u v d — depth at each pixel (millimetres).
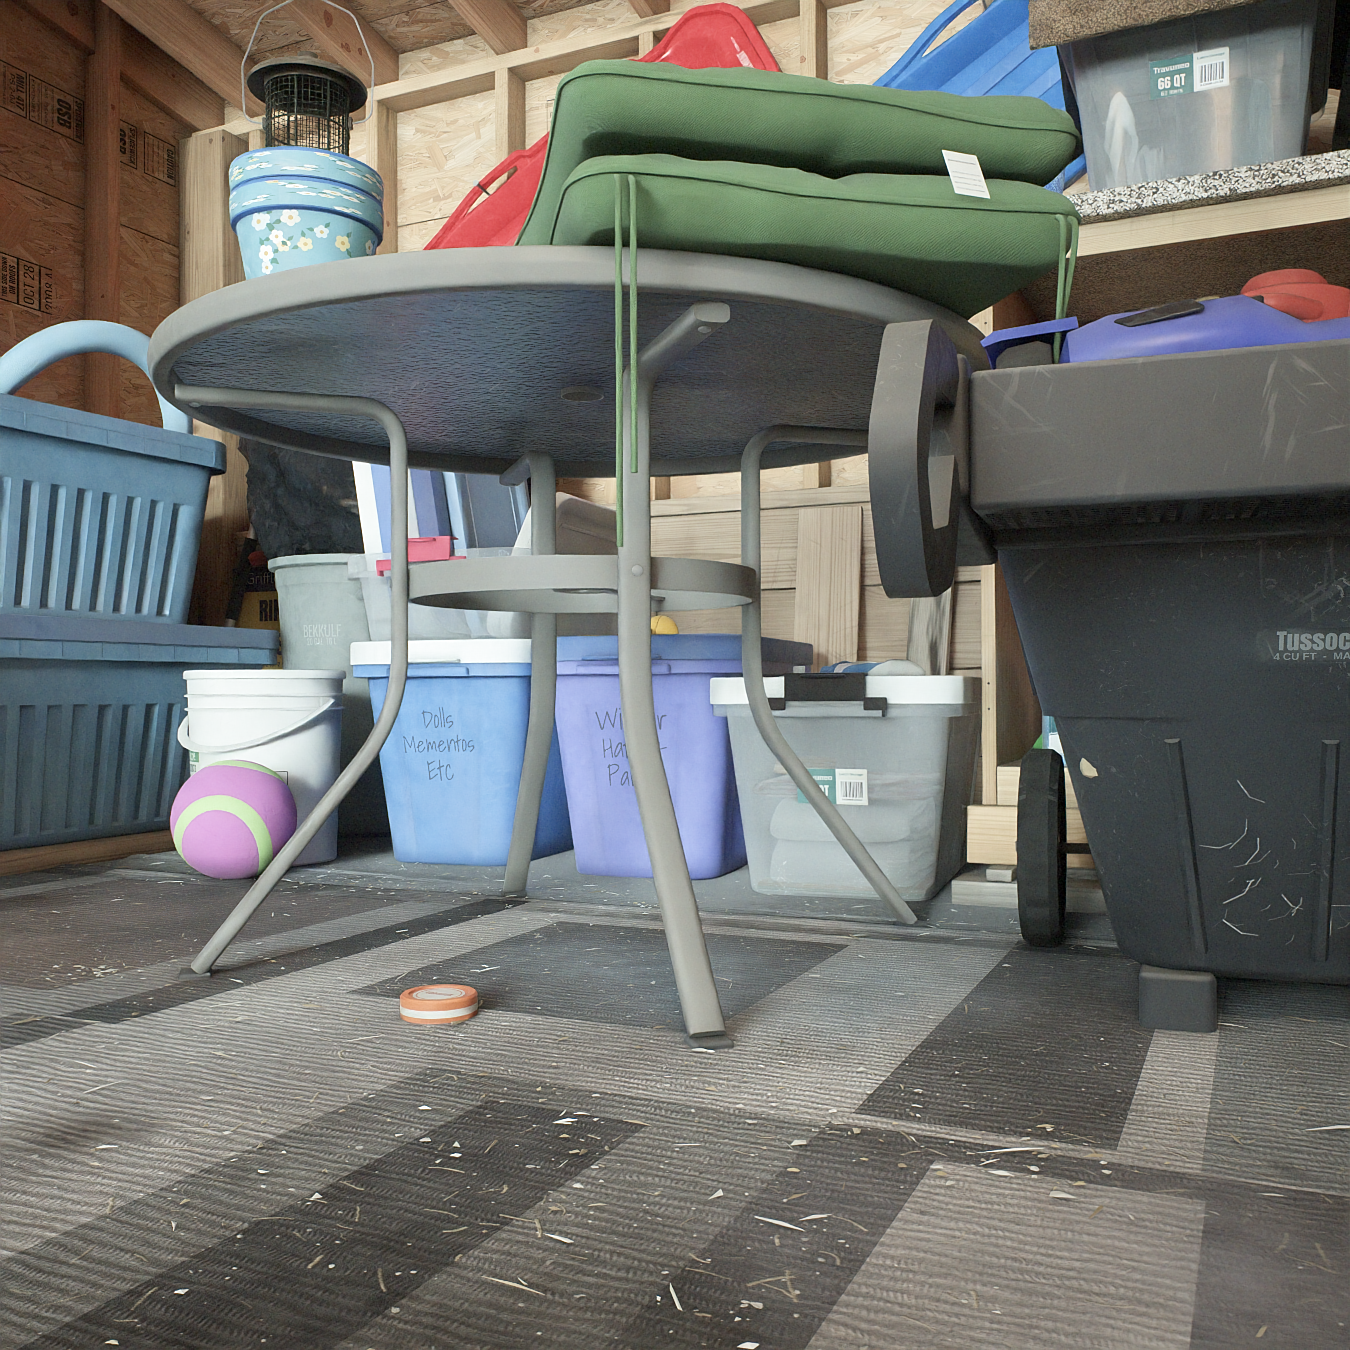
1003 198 1128
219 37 3403
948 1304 663
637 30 3043
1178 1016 1192
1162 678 1093
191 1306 664
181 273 3591
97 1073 1074
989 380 881
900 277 1194
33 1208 792
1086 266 2126
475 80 3265
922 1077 1051
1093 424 857
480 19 3082
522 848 1948
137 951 1582
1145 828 1159
